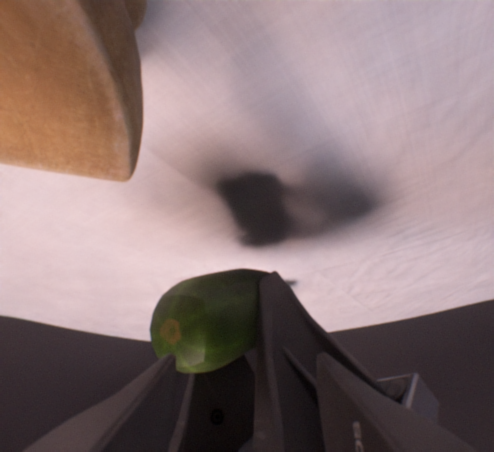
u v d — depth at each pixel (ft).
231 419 0.554
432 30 0.337
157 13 0.310
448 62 0.375
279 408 0.348
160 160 0.519
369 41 0.351
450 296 1.581
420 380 0.515
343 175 0.586
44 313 1.411
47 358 1.557
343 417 0.206
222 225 0.735
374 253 0.951
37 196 0.584
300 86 0.407
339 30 0.339
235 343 0.386
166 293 0.400
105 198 0.608
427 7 0.316
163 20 0.318
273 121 0.458
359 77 0.397
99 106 0.208
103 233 0.735
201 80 0.390
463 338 1.797
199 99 0.416
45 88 0.188
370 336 2.127
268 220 0.726
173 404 0.267
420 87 0.411
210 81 0.392
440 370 1.800
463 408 1.675
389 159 0.551
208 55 0.361
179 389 2.294
